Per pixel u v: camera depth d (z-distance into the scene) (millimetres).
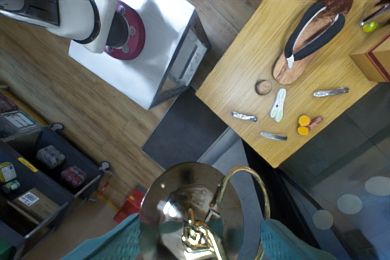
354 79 432
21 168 1271
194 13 506
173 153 1612
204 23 1202
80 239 1553
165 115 1494
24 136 1389
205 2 1159
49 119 1757
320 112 473
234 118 524
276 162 547
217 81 496
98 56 583
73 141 1797
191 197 87
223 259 75
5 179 1238
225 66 478
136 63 567
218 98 512
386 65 347
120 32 455
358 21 393
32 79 1630
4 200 1395
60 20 313
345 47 414
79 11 328
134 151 1694
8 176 1253
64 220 1518
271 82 470
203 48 1118
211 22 1192
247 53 457
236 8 1138
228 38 1206
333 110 465
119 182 1874
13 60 1597
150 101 604
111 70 592
